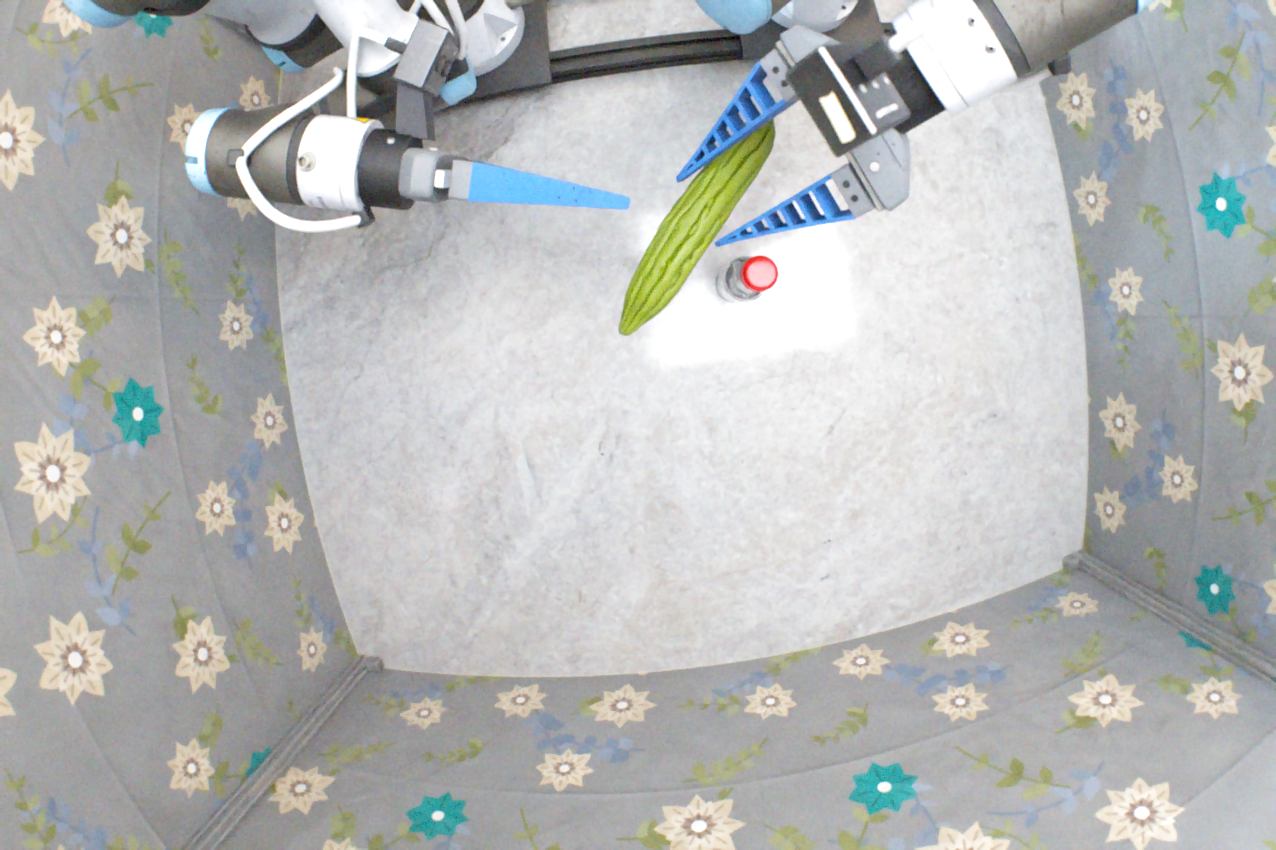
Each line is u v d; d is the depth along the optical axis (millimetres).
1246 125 283
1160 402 434
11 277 200
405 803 318
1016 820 226
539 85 549
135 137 337
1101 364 539
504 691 521
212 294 448
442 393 569
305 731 380
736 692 495
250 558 424
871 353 572
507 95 582
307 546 528
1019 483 566
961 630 510
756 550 564
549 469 567
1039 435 569
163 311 373
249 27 330
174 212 395
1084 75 492
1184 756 195
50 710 128
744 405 570
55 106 235
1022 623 481
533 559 563
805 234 577
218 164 252
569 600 561
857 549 564
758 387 571
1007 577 561
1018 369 572
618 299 574
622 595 561
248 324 505
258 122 261
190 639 302
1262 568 260
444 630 558
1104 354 532
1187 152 364
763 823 300
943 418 569
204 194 442
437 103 358
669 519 565
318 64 584
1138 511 458
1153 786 187
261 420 501
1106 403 530
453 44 299
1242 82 275
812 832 280
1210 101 319
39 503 194
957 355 572
